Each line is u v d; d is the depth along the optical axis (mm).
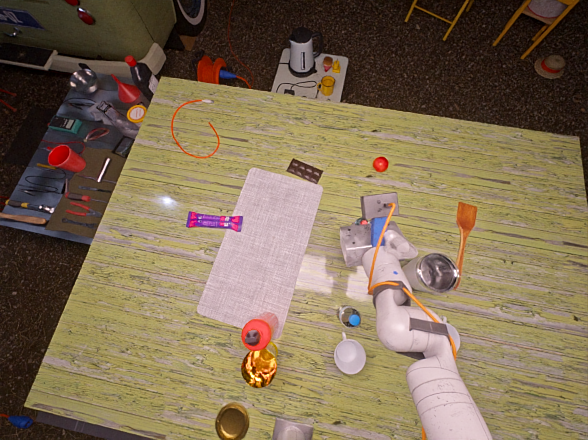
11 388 1536
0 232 1808
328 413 727
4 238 1796
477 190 904
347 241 569
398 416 722
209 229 882
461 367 753
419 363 336
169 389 751
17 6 1424
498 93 2057
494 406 724
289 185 921
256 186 922
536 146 947
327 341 778
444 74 2119
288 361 765
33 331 1621
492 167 927
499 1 2332
